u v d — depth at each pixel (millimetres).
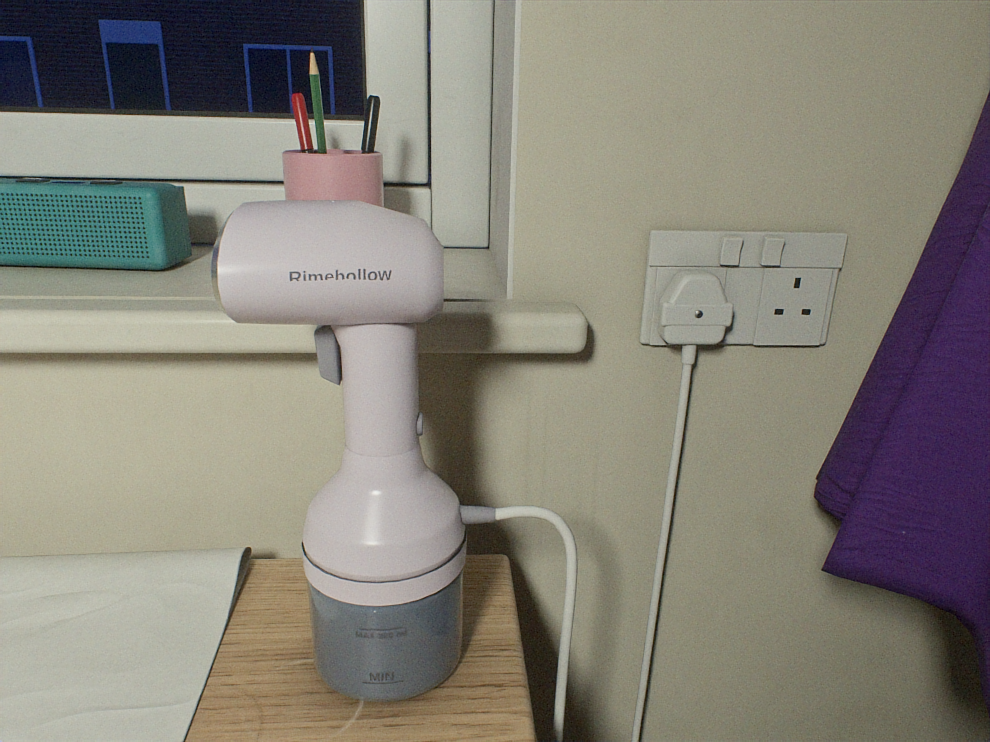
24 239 582
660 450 589
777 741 705
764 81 499
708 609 646
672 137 507
